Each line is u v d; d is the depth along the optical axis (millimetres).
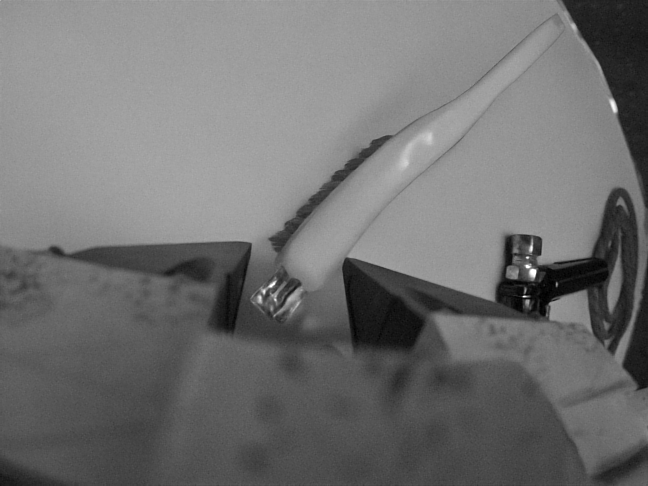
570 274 177
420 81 145
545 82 202
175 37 97
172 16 96
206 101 105
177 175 103
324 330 129
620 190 269
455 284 159
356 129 131
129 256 55
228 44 106
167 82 98
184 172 104
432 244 151
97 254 51
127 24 89
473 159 162
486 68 168
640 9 172
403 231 143
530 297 157
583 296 241
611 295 287
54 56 78
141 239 99
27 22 70
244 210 113
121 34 89
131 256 55
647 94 248
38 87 77
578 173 227
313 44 120
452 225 156
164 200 101
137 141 96
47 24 75
